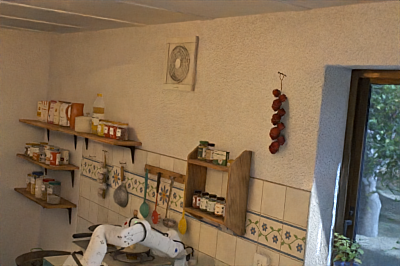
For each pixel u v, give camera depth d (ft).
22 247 16.629
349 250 7.916
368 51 7.434
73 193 14.880
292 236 8.382
